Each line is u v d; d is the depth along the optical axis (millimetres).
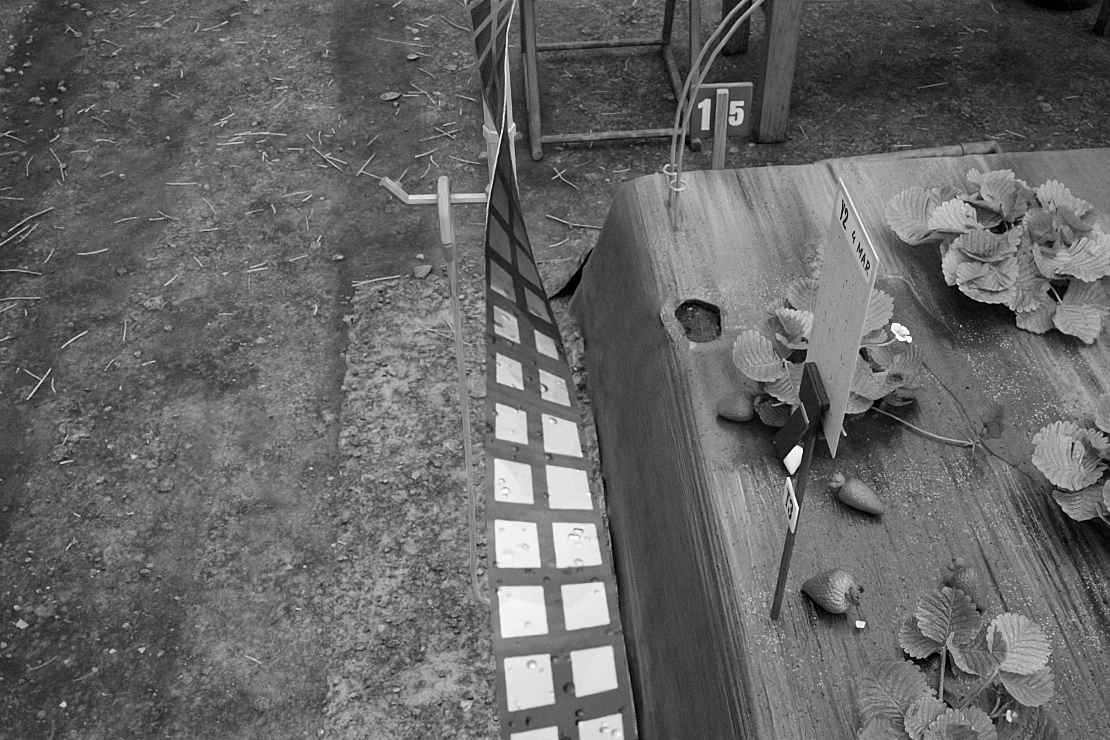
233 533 1598
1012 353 1399
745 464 1276
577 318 1823
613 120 2388
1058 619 1112
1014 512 1214
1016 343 1413
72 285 2024
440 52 2629
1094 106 2397
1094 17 2702
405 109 2446
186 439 1735
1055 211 1470
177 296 1992
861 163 1719
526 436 247
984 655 999
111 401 1801
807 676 1076
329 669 1431
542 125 2384
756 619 1124
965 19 2699
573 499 239
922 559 1172
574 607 219
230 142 2364
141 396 1808
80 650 1457
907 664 965
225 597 1518
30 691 1414
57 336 1921
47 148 2371
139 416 1774
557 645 213
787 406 1302
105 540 1591
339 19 2776
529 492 237
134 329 1929
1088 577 1150
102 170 2301
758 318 1459
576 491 240
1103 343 1409
